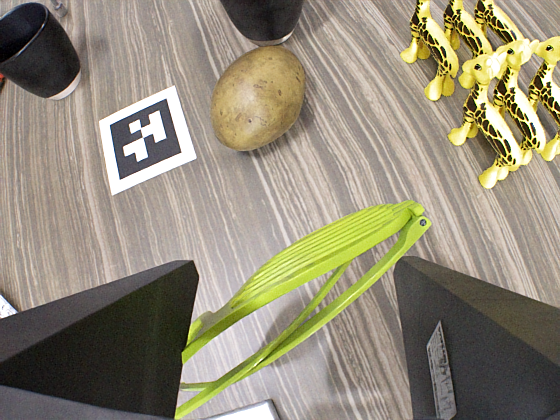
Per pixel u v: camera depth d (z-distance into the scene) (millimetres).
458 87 335
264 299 109
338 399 272
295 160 330
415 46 327
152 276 101
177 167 340
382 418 264
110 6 420
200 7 396
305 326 122
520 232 291
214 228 320
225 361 289
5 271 331
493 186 305
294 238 311
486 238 293
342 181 320
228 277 308
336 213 313
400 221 111
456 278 87
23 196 353
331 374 278
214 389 123
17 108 391
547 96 267
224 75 285
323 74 352
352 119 335
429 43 294
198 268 312
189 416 278
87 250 327
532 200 297
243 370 122
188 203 329
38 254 332
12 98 398
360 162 323
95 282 318
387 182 316
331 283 134
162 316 100
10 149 374
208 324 119
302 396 276
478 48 288
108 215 334
